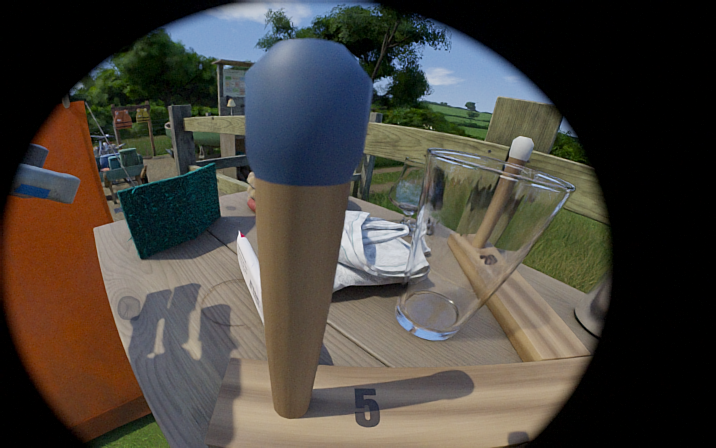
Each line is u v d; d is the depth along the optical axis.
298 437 0.108
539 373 0.135
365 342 0.187
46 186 0.108
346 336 0.194
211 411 0.132
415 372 0.143
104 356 0.720
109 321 0.739
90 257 0.708
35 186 0.101
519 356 0.170
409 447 0.102
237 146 3.401
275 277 0.055
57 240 0.645
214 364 0.162
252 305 0.217
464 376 0.138
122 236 0.313
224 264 0.268
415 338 0.191
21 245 0.577
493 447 0.098
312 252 0.050
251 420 0.114
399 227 0.281
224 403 0.121
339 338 0.190
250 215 0.385
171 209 0.271
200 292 0.227
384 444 0.104
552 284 0.261
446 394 0.128
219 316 0.203
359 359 0.173
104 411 0.689
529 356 0.159
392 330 0.198
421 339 0.190
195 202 0.299
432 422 0.114
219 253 0.287
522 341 0.169
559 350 0.151
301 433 0.110
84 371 0.672
